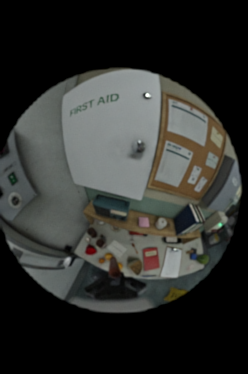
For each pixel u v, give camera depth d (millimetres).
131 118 109
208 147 106
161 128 172
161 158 252
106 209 407
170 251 393
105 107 99
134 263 314
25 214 122
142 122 108
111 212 414
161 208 435
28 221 132
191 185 251
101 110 106
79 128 151
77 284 287
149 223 440
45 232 223
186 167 220
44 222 227
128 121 116
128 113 101
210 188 189
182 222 322
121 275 97
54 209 302
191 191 268
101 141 168
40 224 200
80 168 255
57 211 325
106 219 465
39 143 135
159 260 353
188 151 177
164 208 425
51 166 242
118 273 90
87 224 710
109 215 445
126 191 251
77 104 90
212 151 100
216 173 129
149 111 84
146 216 490
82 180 295
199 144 130
